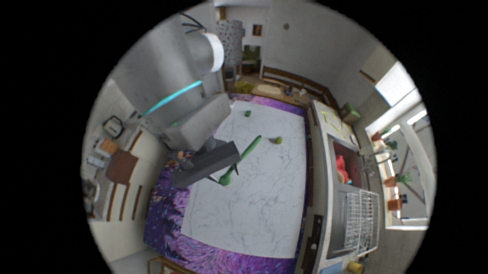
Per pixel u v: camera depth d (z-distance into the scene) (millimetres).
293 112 909
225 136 702
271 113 851
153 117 63
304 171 685
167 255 365
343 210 485
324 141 644
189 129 79
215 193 560
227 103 121
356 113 641
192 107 85
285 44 785
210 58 109
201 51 86
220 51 110
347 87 812
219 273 386
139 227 584
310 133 906
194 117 80
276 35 671
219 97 102
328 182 532
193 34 59
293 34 607
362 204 515
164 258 416
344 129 771
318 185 652
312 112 844
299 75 1221
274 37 706
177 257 378
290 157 709
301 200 611
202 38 70
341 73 858
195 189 549
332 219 453
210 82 1305
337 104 1035
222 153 136
